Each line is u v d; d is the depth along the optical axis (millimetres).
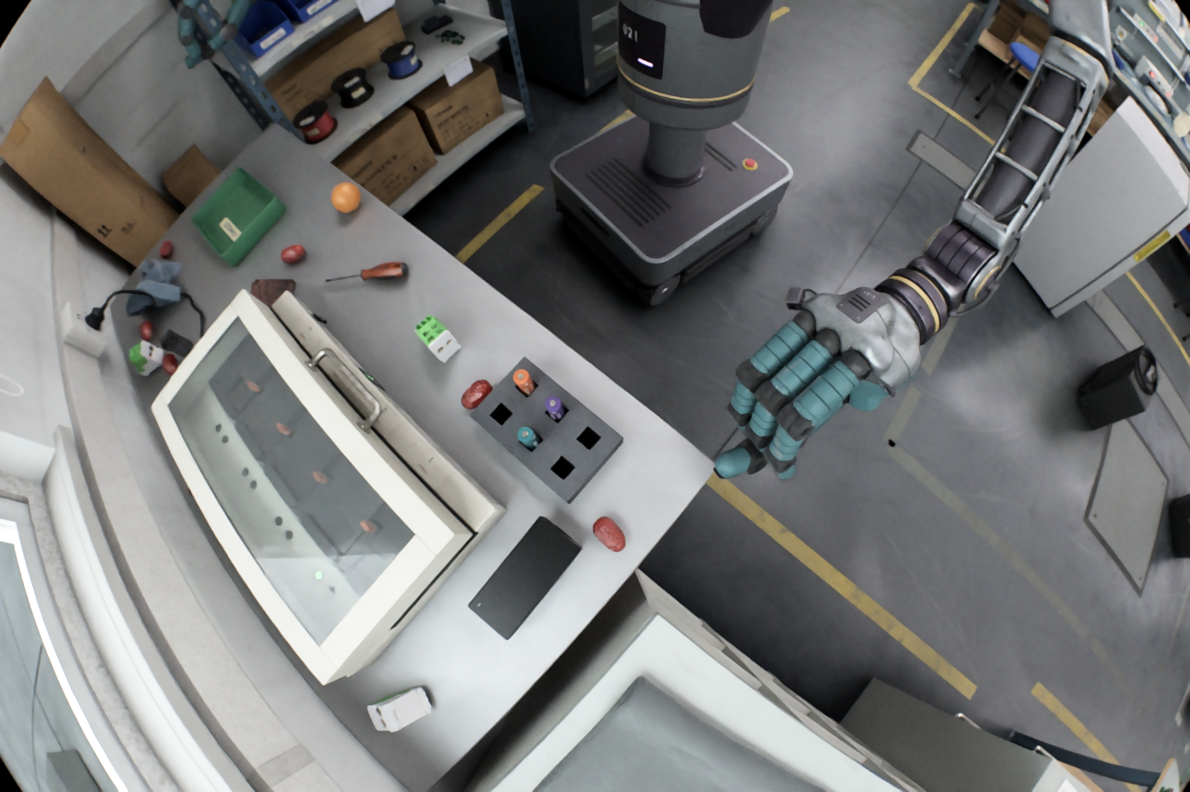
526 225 1580
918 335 404
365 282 631
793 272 1485
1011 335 1389
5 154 310
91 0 356
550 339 589
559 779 370
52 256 514
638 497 526
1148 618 988
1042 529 1176
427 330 537
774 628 1163
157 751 243
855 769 360
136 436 539
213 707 304
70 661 226
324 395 451
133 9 526
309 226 674
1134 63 1019
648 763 374
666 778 368
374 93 1178
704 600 1196
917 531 1215
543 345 587
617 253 1310
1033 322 1403
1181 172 648
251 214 692
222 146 1122
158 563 387
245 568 398
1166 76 812
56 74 424
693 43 750
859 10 2063
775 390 431
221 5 770
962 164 1645
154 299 631
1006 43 1871
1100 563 1107
